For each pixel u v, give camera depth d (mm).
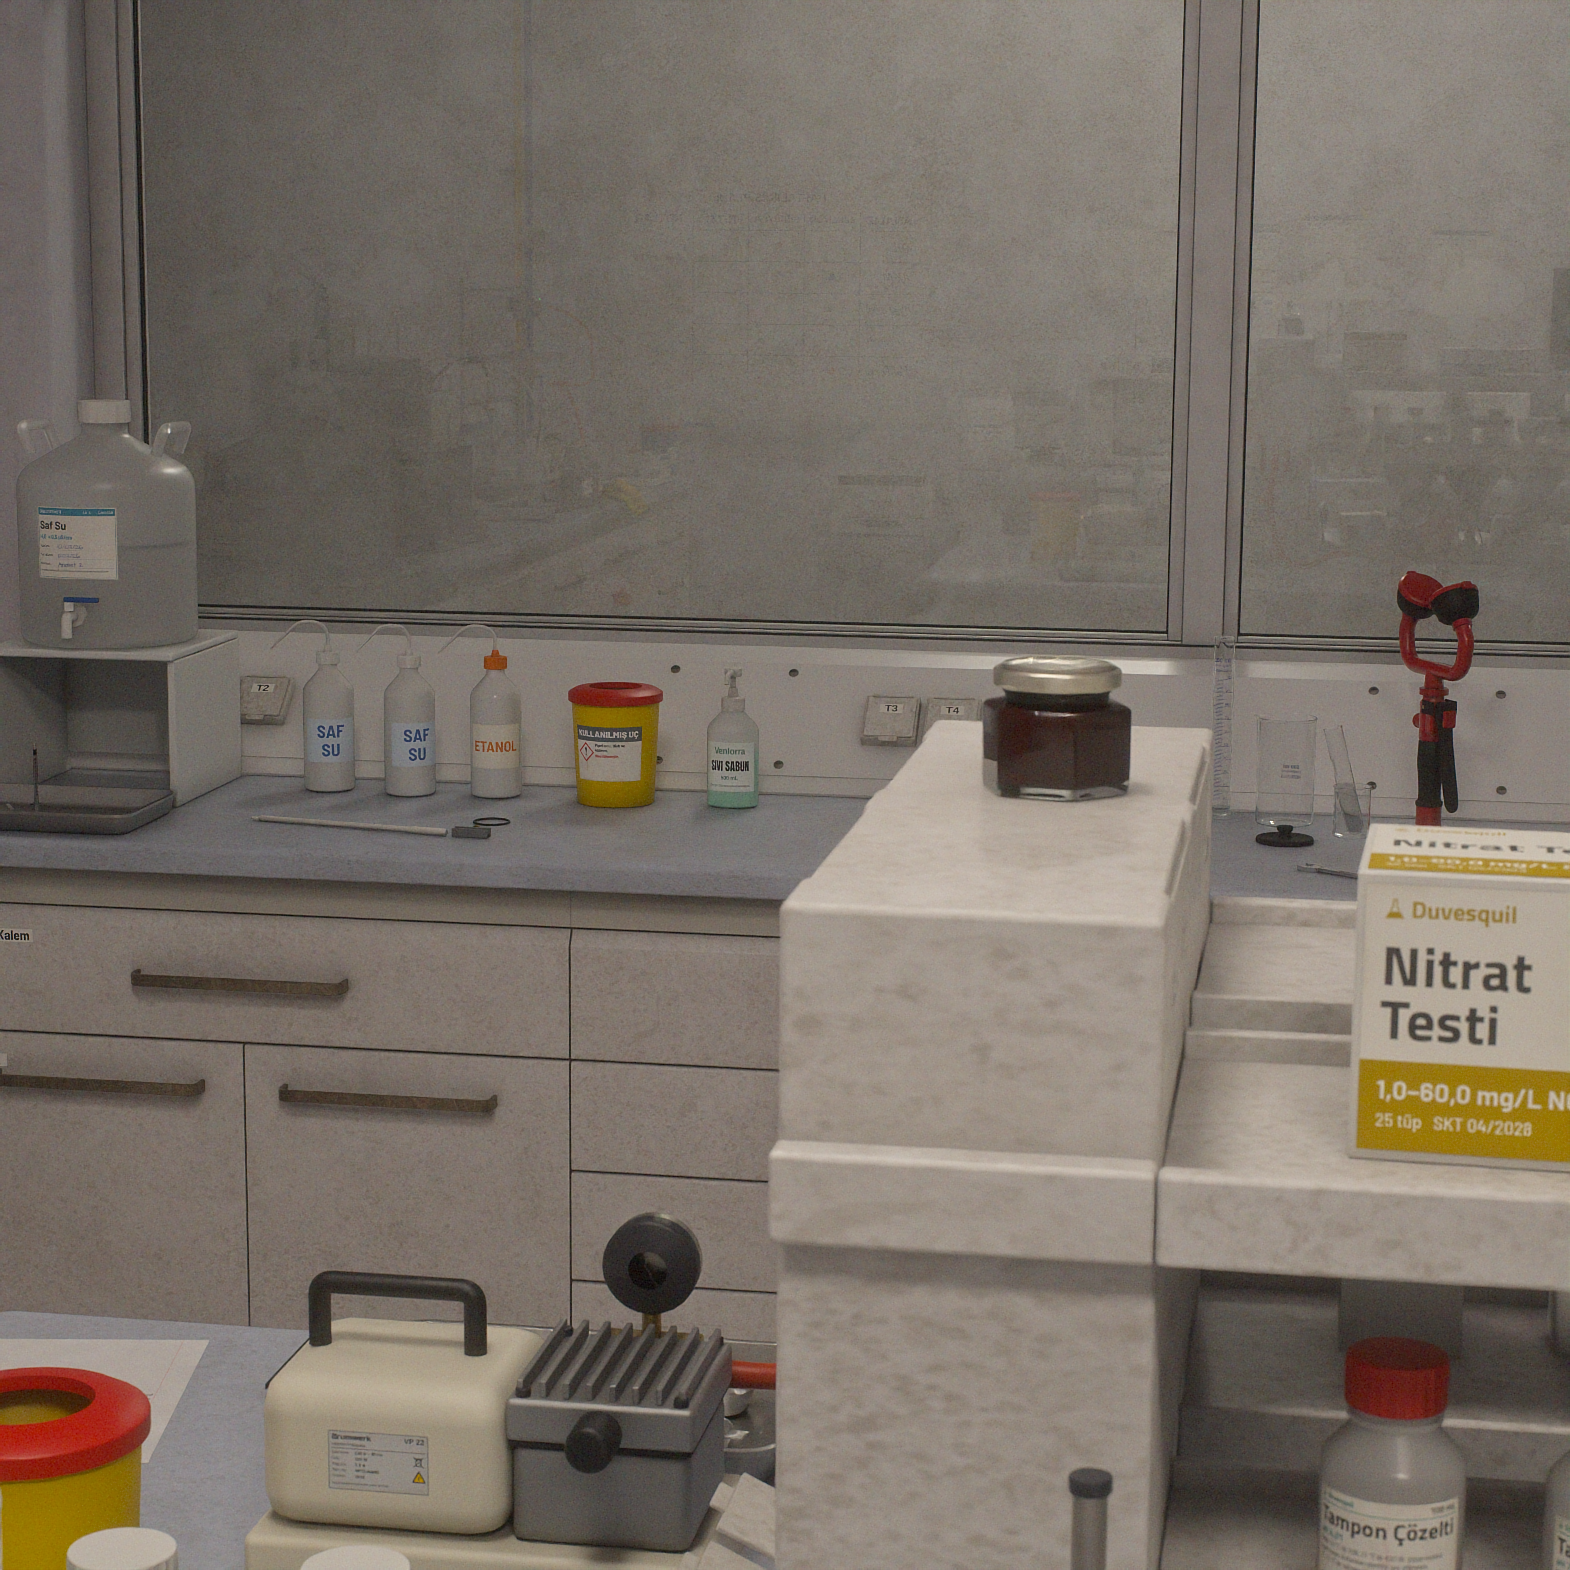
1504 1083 1180
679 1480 1813
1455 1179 1172
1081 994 1149
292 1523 1862
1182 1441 1441
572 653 4849
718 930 4164
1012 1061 1158
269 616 5044
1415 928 1178
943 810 1353
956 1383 1181
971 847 1271
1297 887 4006
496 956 4213
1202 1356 1536
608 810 4505
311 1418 1834
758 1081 4180
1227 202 4688
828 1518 1199
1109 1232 1141
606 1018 4202
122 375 5019
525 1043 4227
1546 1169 1182
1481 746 4550
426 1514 1834
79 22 4918
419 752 4587
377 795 4611
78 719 4781
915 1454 1189
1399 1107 1190
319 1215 4317
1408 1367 1217
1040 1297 1170
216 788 4659
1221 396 4735
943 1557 1194
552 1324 4286
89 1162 4362
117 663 4756
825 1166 1155
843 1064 1169
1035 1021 1154
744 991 4163
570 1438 1775
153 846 4235
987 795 1388
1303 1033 1337
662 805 4548
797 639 4899
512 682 4595
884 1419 1189
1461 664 4262
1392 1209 1122
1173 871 1256
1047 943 1148
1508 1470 1418
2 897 4328
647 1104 4212
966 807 1360
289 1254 4334
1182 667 4701
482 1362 1866
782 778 4655
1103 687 1373
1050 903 1164
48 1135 4366
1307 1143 1218
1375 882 1178
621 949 4182
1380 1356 1229
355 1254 4318
